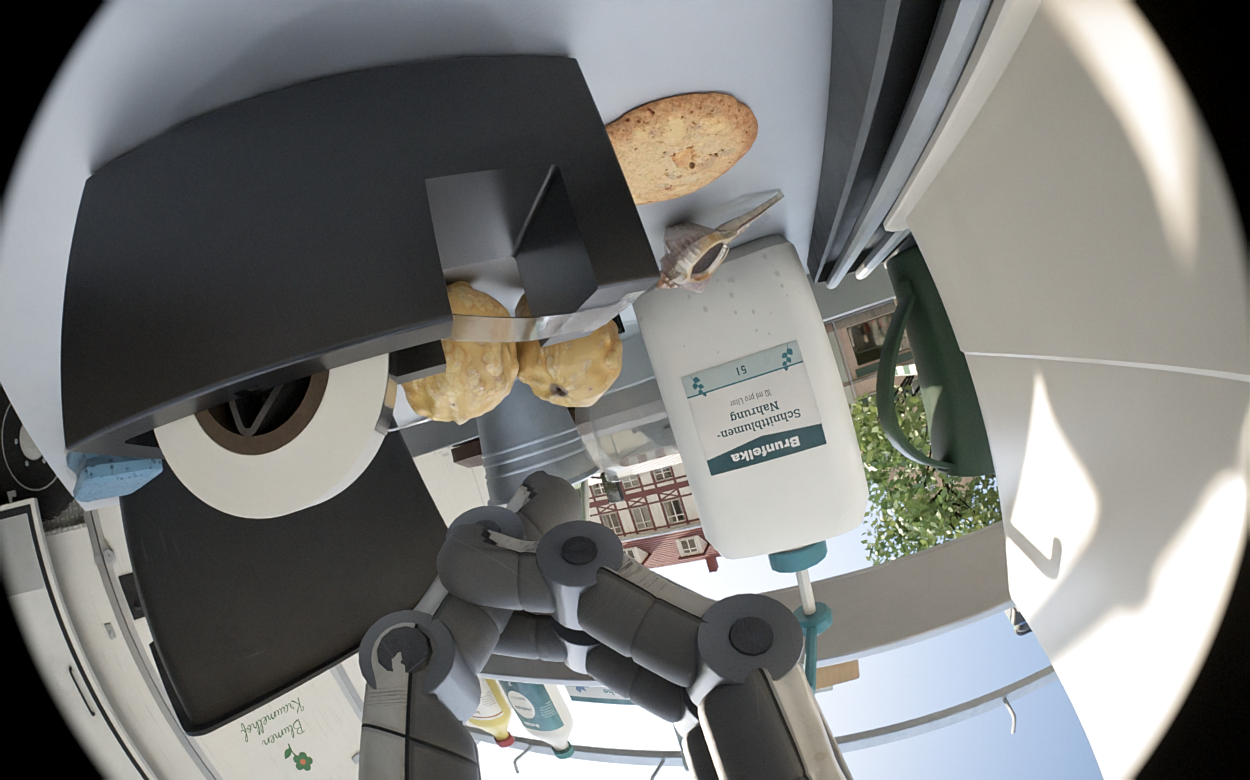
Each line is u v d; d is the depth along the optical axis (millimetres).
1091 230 51
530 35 74
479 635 75
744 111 122
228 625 223
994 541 388
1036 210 71
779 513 295
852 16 69
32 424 69
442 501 2779
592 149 81
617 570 74
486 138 72
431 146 67
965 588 343
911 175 130
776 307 285
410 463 494
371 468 440
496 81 75
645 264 81
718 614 64
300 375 61
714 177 163
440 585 83
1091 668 61
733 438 303
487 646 76
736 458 303
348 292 59
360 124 62
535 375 231
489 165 71
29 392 56
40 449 90
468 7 60
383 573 394
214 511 257
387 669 60
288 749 1141
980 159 88
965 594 334
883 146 163
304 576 314
